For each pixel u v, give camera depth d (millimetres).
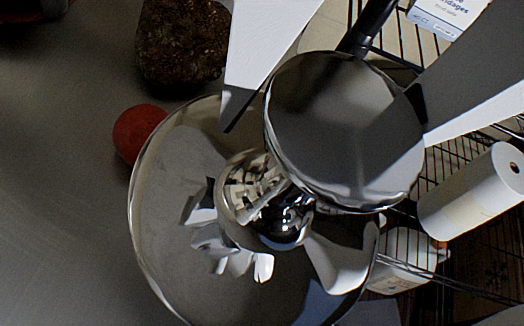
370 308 406
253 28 63
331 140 74
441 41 753
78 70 397
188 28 399
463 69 72
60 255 268
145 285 261
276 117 77
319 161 71
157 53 386
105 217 294
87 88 382
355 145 74
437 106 78
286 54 456
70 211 294
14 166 313
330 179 69
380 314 401
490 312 731
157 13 398
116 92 384
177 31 396
